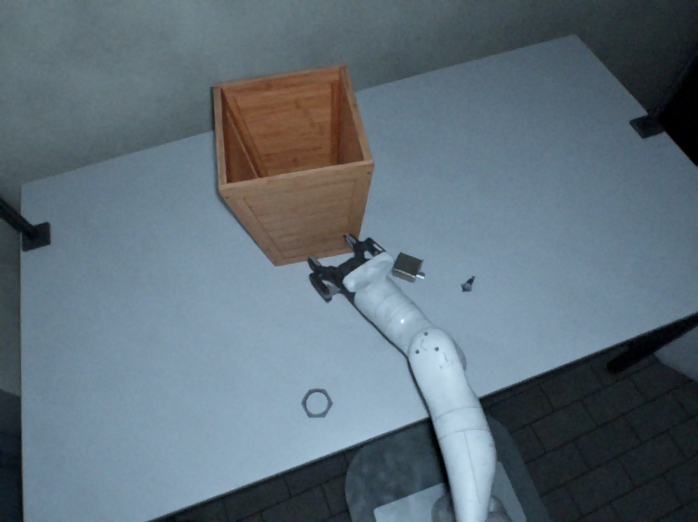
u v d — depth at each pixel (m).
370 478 1.213
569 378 1.618
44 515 0.786
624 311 0.934
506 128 1.177
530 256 1.000
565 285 0.965
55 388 0.891
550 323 0.927
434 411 0.631
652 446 1.504
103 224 1.071
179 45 1.085
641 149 1.133
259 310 0.958
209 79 1.189
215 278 0.996
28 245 1.036
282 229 0.869
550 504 1.434
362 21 1.226
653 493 1.438
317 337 0.927
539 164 1.119
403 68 1.414
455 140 1.162
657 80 2.038
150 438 0.843
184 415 0.861
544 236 1.023
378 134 1.179
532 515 1.160
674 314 0.928
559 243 1.014
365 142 0.755
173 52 1.093
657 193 1.070
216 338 0.932
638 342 1.423
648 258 0.990
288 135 0.946
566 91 1.235
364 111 1.218
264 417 0.856
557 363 0.888
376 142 1.166
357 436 0.836
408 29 1.304
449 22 1.339
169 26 1.041
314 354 0.911
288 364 0.902
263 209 0.793
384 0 1.200
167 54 1.092
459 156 1.137
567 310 0.939
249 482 0.804
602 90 1.233
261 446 0.832
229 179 0.744
